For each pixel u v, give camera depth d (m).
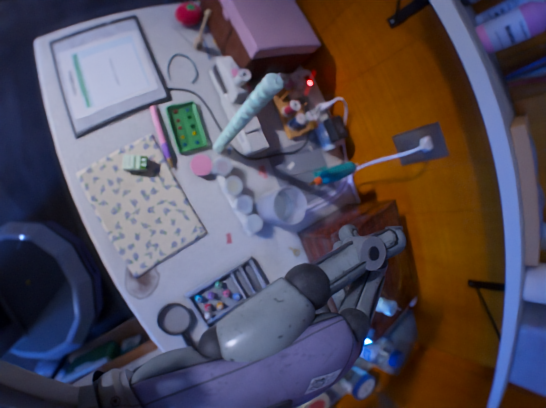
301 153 0.527
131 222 0.364
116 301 0.919
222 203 0.442
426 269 0.521
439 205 0.429
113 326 0.898
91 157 0.334
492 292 0.369
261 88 0.226
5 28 0.605
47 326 0.580
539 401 0.242
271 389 0.068
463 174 0.357
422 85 0.348
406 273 0.451
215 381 0.066
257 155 0.479
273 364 0.072
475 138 0.309
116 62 0.343
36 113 0.755
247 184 0.467
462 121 0.317
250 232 0.462
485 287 0.379
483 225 0.353
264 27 0.360
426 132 0.383
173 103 0.404
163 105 0.395
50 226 0.680
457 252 0.426
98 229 0.337
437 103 0.341
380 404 0.495
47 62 0.282
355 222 0.413
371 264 0.100
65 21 0.777
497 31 0.134
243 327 0.078
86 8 0.826
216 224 0.435
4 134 0.674
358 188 0.619
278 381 0.069
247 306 0.086
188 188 0.414
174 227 0.398
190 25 0.409
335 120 0.505
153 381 0.064
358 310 0.093
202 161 0.414
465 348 0.471
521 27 0.114
